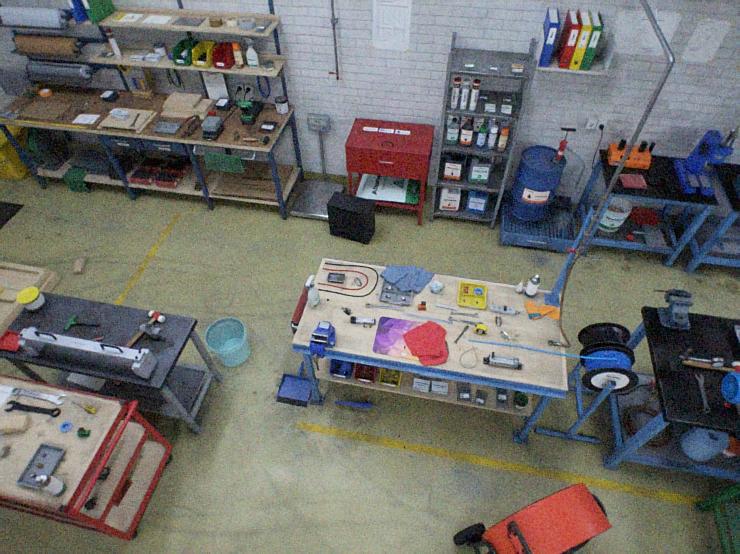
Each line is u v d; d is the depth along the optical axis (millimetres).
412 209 4483
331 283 3040
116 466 2622
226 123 4261
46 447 2366
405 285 2981
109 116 4313
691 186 3683
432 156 4569
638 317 3869
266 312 3971
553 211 4643
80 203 4937
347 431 3288
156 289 4155
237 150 5019
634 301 3976
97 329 2932
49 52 4289
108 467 2607
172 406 2949
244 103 4080
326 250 4427
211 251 4445
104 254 4446
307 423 3331
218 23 3727
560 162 3995
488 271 4223
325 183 4950
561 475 3067
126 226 4692
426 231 4569
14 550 2828
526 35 3543
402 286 2986
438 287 2945
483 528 2721
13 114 4433
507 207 4692
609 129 3981
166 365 2758
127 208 4870
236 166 4148
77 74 4394
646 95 3697
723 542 2643
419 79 3990
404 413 3368
